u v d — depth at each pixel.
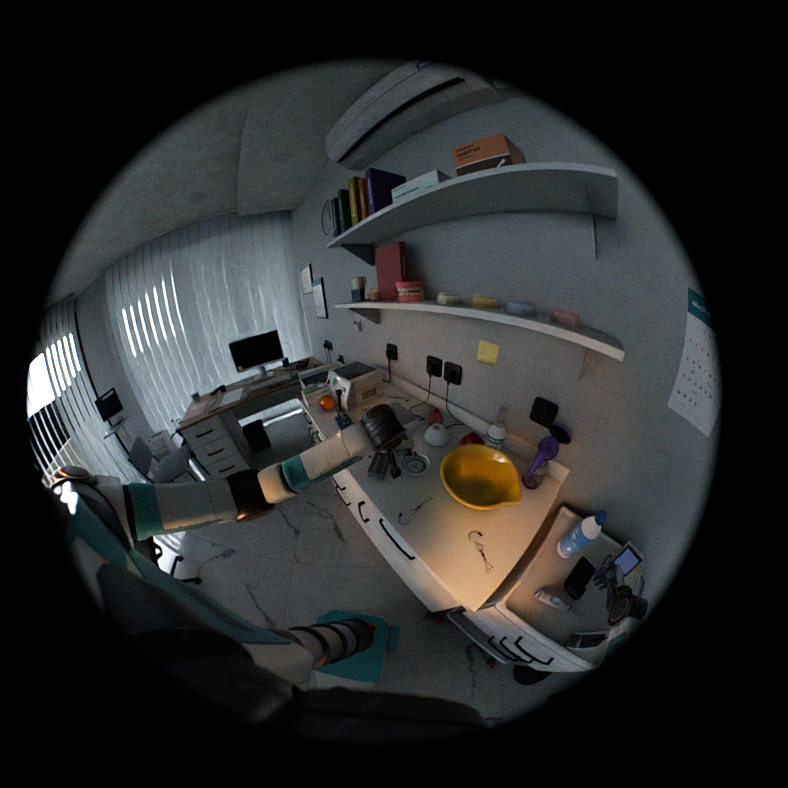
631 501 0.226
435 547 0.398
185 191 0.506
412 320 0.855
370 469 0.602
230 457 1.601
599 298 0.245
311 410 0.988
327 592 0.872
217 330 1.748
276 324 2.129
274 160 0.576
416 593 0.734
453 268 0.577
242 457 1.681
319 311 1.744
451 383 0.802
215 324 1.709
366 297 1.080
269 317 2.040
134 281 0.853
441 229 0.530
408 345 0.944
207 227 1.141
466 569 0.335
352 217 0.603
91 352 0.704
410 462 0.639
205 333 1.678
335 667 0.370
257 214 1.384
